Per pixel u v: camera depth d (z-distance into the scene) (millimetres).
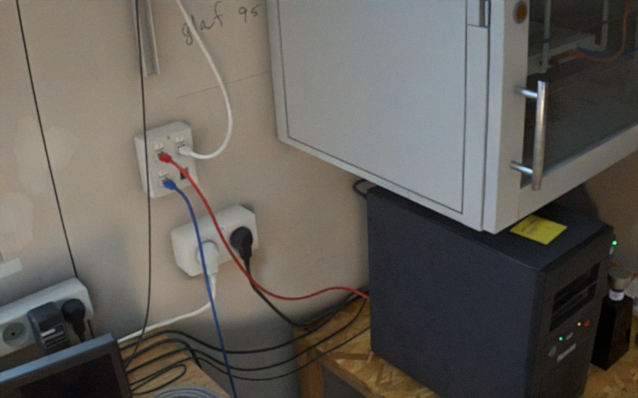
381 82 973
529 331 965
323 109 1095
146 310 1166
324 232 1366
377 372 1255
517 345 993
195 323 1240
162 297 1178
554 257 944
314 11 1032
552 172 947
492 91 829
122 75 1008
